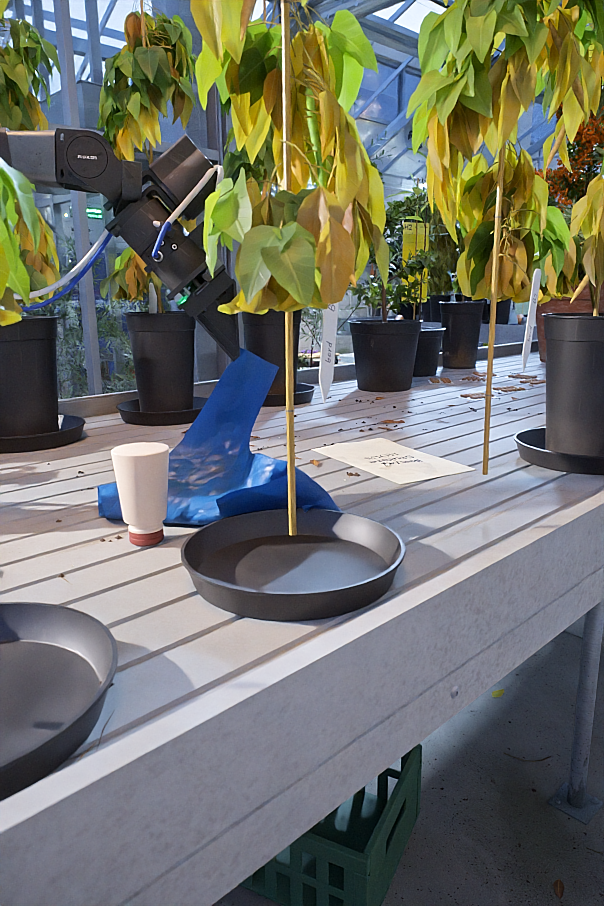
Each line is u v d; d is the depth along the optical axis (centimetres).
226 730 37.3
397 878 117.4
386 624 46.6
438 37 70.0
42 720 42.7
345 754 45.8
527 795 136.2
